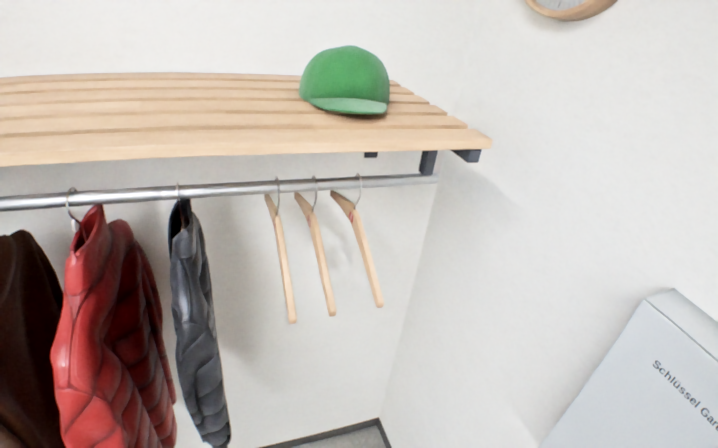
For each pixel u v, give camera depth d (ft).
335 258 4.104
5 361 1.987
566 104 2.478
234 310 3.992
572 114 2.441
